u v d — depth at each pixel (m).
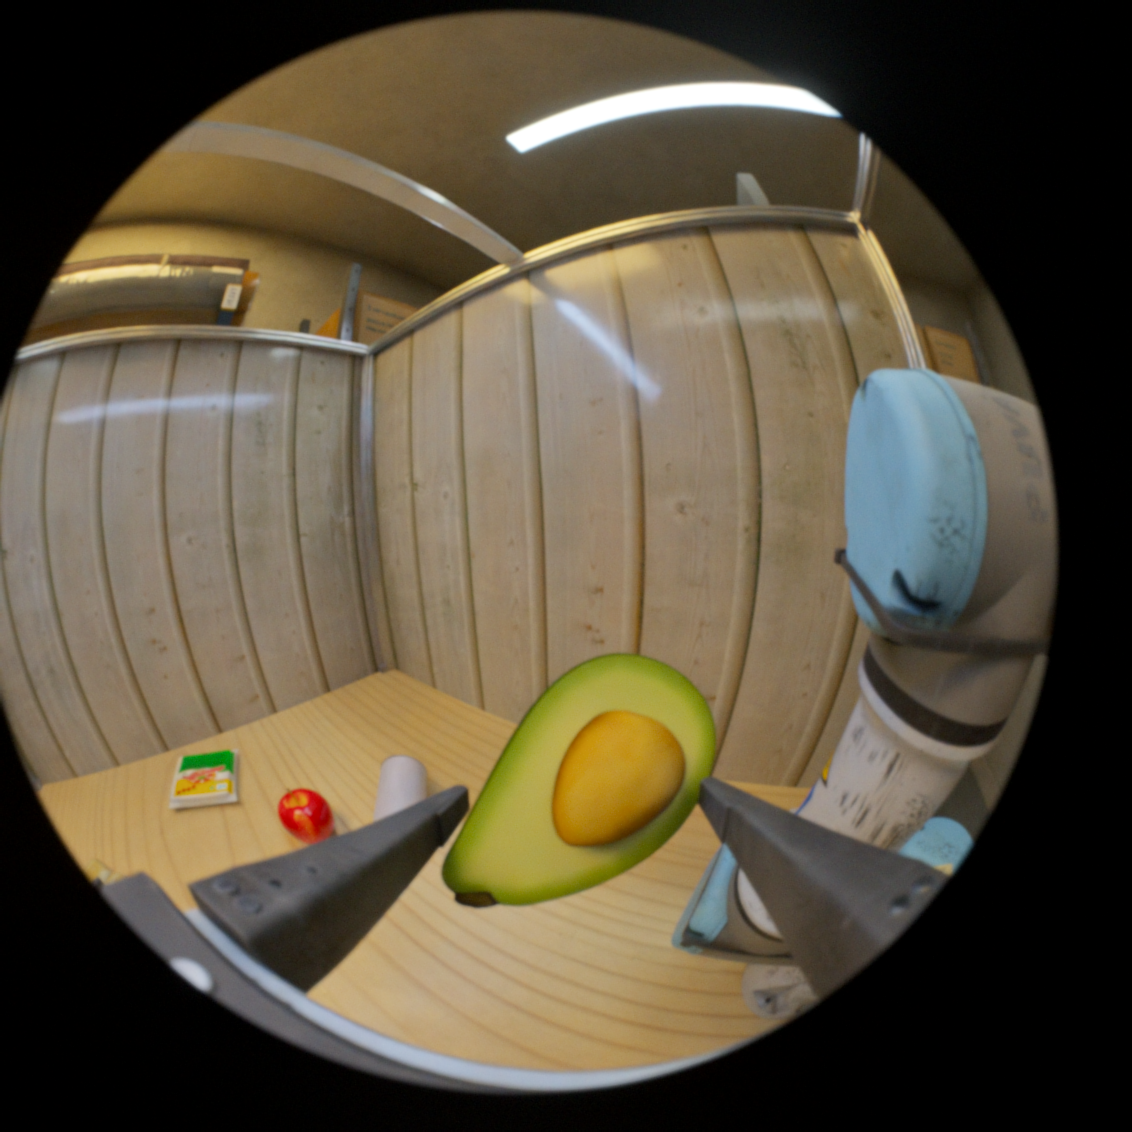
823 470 0.248
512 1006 0.084
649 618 0.398
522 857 0.068
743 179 0.283
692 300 0.290
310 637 0.610
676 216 0.246
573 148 0.523
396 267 1.210
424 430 0.582
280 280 0.776
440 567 0.607
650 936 0.148
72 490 0.164
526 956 0.145
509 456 0.483
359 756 0.450
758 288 0.236
